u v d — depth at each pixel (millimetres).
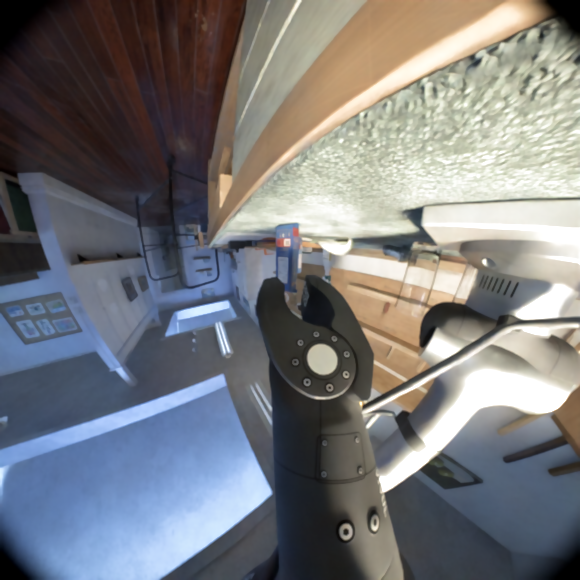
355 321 86
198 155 685
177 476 679
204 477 778
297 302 1392
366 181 51
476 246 53
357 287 726
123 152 400
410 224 103
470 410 51
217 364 1736
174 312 3126
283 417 54
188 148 586
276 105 52
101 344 753
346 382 56
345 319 87
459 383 63
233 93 227
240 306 3805
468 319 64
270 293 106
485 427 237
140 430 823
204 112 363
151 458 687
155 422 969
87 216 628
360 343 73
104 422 591
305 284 147
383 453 90
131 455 604
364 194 66
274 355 65
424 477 417
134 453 633
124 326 1166
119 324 1076
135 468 541
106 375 1003
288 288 198
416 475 466
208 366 1670
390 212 86
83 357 1060
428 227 62
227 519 529
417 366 540
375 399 76
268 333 75
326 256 803
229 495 719
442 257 274
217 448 1066
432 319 93
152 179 794
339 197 77
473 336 59
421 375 62
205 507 556
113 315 998
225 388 1675
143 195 1003
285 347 69
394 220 104
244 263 1842
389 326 666
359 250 715
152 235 2644
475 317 60
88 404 605
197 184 1118
